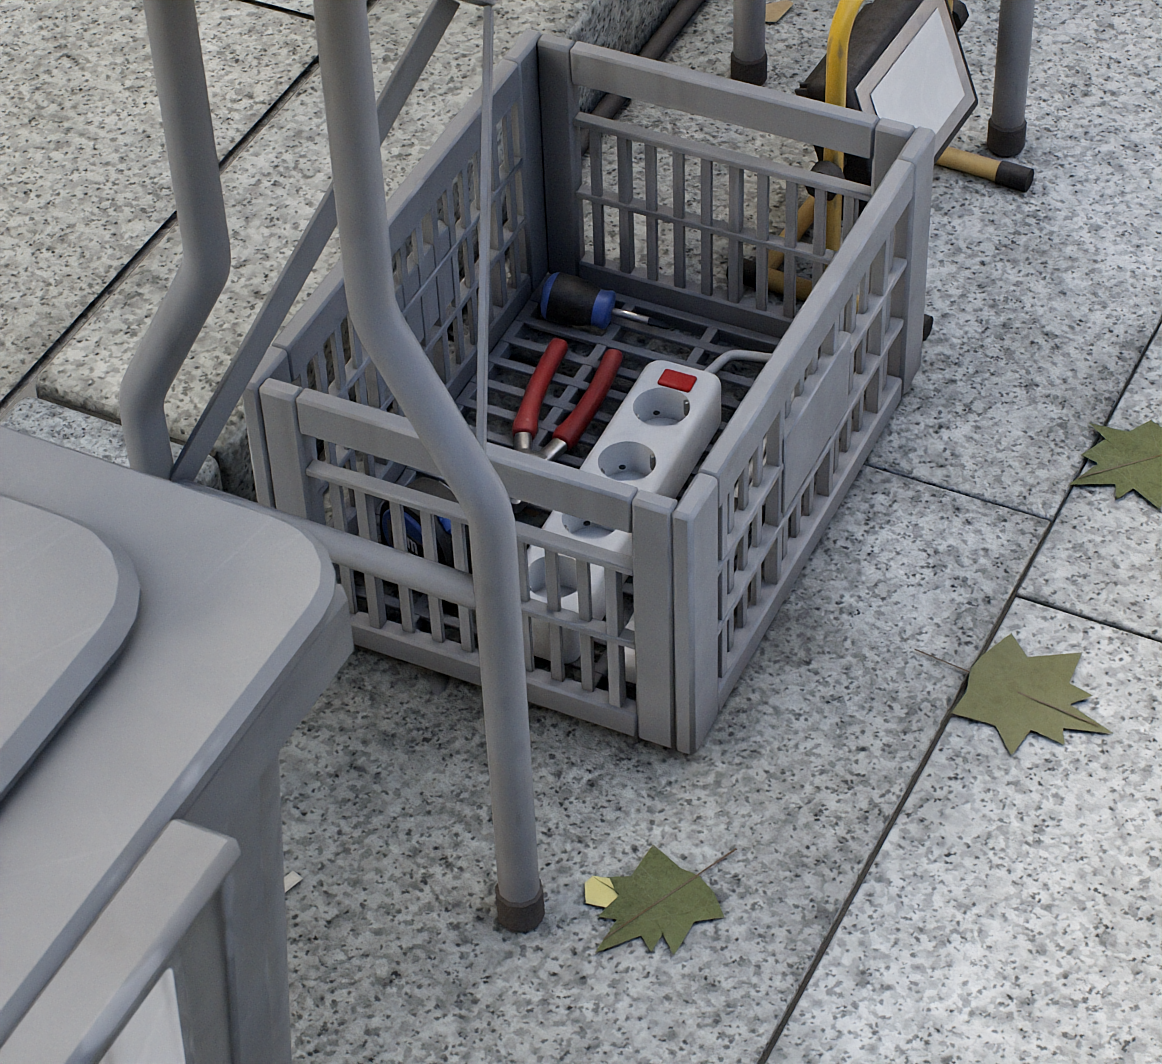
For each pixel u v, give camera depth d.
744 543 1.874
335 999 1.770
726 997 1.761
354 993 1.772
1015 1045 1.730
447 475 1.548
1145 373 2.135
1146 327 2.169
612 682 1.868
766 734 1.905
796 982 1.767
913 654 1.950
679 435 2.021
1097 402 2.114
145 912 1.040
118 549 1.145
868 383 2.016
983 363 2.147
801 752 1.893
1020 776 1.873
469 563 1.960
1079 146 2.320
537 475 1.765
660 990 1.767
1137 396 2.118
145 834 1.065
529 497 1.782
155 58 1.442
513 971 1.780
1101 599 1.980
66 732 1.098
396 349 1.507
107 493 1.186
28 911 1.039
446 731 1.916
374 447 1.813
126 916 1.039
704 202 2.101
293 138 2.197
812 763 1.887
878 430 2.071
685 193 2.295
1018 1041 1.732
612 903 1.809
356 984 1.777
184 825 1.067
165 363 1.594
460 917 1.810
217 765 1.096
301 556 1.158
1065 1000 1.752
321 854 1.848
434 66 2.254
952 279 2.213
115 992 1.016
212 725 1.098
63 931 1.033
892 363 2.086
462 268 2.228
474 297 2.104
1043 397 2.119
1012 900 1.805
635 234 2.262
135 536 1.169
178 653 1.124
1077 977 1.763
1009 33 2.234
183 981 1.194
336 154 1.428
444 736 1.913
